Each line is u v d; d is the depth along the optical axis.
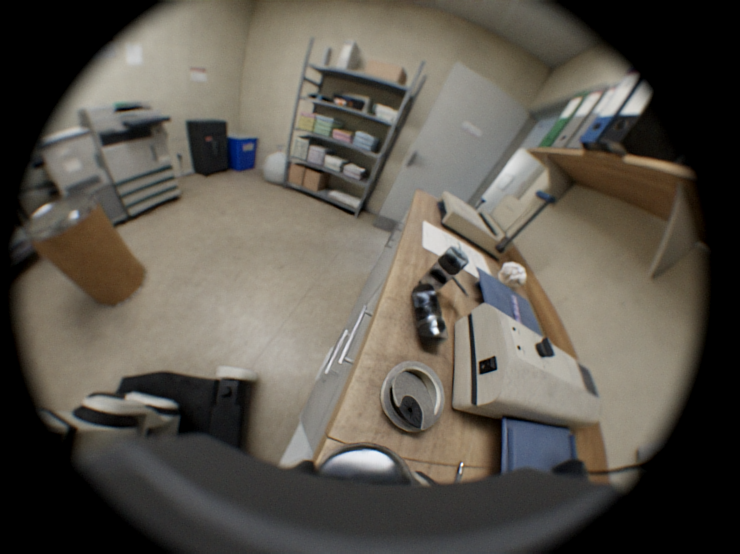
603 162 0.217
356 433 0.151
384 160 1.913
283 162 2.016
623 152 0.145
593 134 0.204
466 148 1.348
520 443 0.138
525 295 0.558
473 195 1.731
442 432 0.171
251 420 0.634
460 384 0.202
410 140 1.685
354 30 0.918
